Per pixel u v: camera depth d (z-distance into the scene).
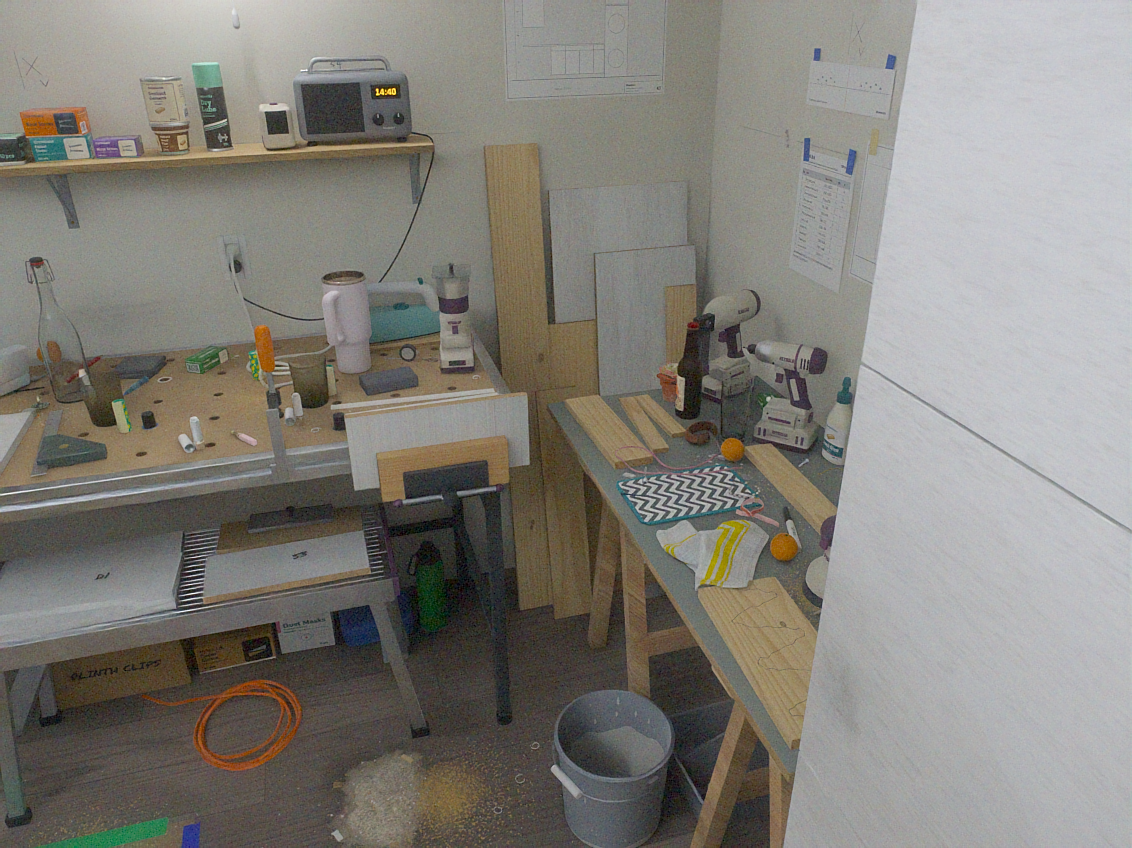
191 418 1.659
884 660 0.809
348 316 1.949
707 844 1.759
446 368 2.009
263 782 2.043
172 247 2.094
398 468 1.670
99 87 1.908
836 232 1.863
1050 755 0.622
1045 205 0.561
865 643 0.836
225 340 2.227
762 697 1.227
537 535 2.544
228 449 1.691
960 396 0.662
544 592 2.607
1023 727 0.644
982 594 0.668
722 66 2.258
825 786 0.952
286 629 2.414
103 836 1.912
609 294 2.386
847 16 1.727
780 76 1.995
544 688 2.311
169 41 1.908
